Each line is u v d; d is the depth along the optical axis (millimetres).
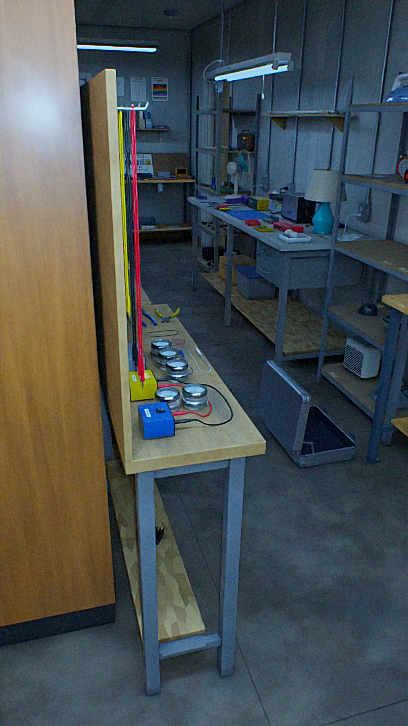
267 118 4878
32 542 1607
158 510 2105
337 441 2904
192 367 1690
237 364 3819
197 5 5339
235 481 1368
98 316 1529
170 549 1915
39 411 1447
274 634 1810
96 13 5815
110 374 1348
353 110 2856
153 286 5561
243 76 3974
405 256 2891
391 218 3261
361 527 2299
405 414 2956
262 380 2937
